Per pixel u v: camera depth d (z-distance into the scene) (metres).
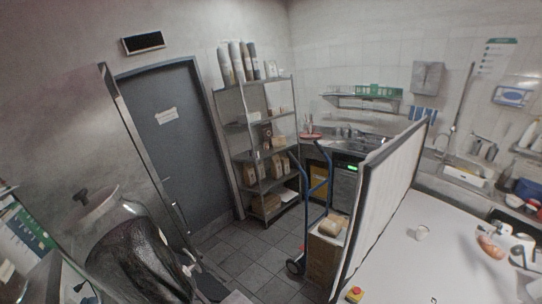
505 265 0.662
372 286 0.868
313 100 1.989
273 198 2.322
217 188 2.237
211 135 1.790
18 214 0.430
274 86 1.792
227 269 2.142
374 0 0.713
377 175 0.510
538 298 0.455
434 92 0.925
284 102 2.016
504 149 0.773
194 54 1.127
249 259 2.168
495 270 0.673
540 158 0.576
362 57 1.192
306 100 2.055
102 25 0.620
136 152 0.849
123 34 0.735
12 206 0.407
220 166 2.079
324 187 2.319
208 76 1.332
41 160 0.550
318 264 1.566
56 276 0.258
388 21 0.785
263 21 1.184
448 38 0.599
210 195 2.226
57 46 0.549
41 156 0.541
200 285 0.948
